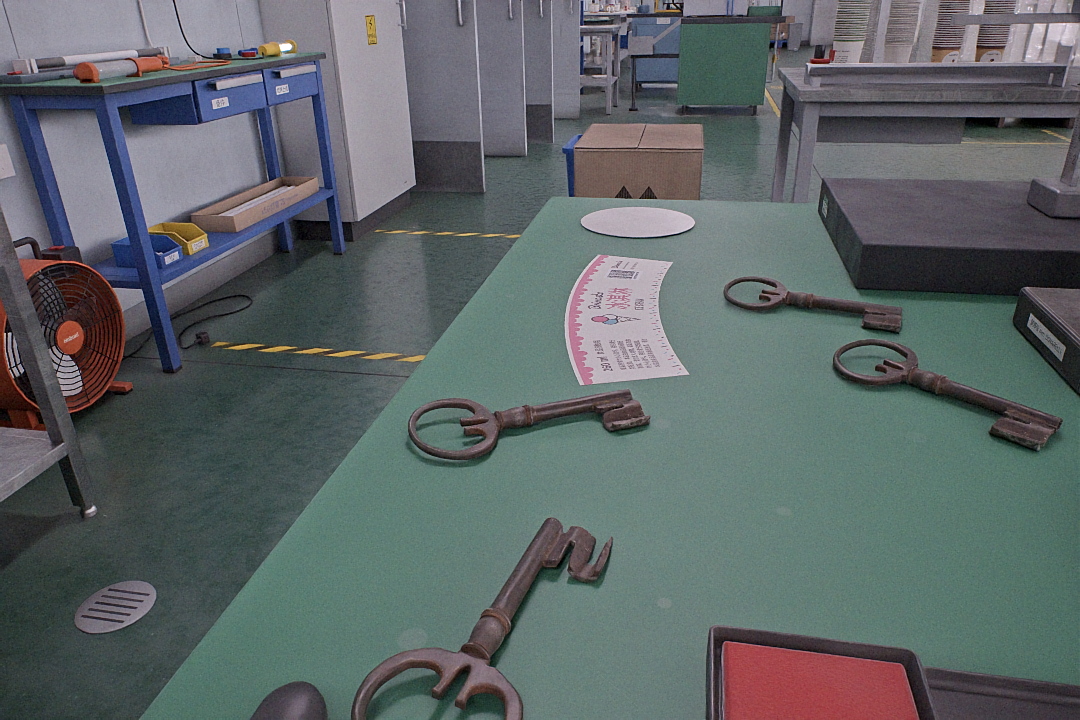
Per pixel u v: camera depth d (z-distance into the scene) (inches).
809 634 11.73
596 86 388.09
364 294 117.19
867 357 20.59
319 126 126.25
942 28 82.01
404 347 98.86
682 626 11.93
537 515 14.57
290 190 120.05
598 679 11.03
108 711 48.52
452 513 14.68
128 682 50.58
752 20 267.52
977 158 202.50
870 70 79.63
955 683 10.64
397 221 155.98
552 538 13.43
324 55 122.89
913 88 77.62
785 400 18.50
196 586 58.83
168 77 87.44
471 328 22.97
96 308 87.78
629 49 288.53
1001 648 11.40
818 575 12.91
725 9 271.87
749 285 25.89
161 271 91.60
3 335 72.46
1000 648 11.40
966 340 21.46
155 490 70.66
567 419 17.88
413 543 13.89
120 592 58.23
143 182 103.78
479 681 10.64
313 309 111.85
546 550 13.16
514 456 16.47
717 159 208.39
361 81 138.38
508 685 10.62
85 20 92.32
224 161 121.20
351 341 100.96
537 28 221.87
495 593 12.68
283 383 90.14
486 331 22.74
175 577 59.81
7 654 52.99
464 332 22.70
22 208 85.39
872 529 13.99
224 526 65.56
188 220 113.52
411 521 14.48
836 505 14.67
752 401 18.49
